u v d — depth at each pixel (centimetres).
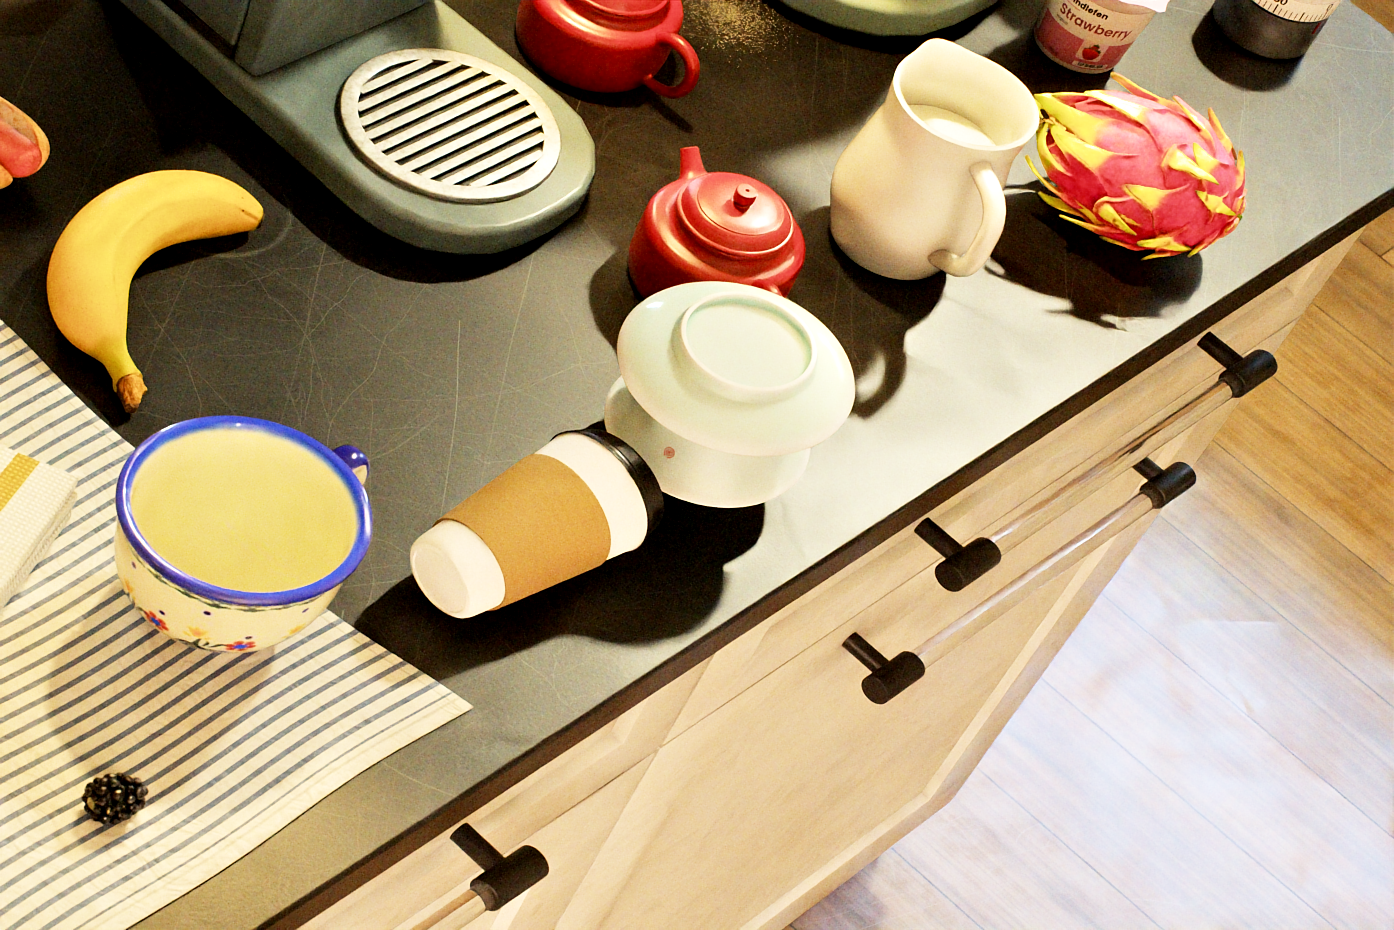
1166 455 214.4
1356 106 193.4
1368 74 195.9
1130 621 287.7
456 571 144.4
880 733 216.6
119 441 149.0
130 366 150.4
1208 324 179.7
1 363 150.0
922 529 175.9
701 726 174.6
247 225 158.8
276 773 139.4
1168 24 193.4
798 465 156.3
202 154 162.9
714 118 176.0
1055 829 269.5
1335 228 185.4
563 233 166.7
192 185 156.4
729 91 177.8
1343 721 287.2
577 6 171.8
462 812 143.2
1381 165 190.3
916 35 184.3
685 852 199.7
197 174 157.3
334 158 161.8
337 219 162.6
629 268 165.8
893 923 258.3
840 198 169.0
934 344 169.2
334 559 142.7
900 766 231.2
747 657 170.4
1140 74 189.4
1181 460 217.5
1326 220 185.5
